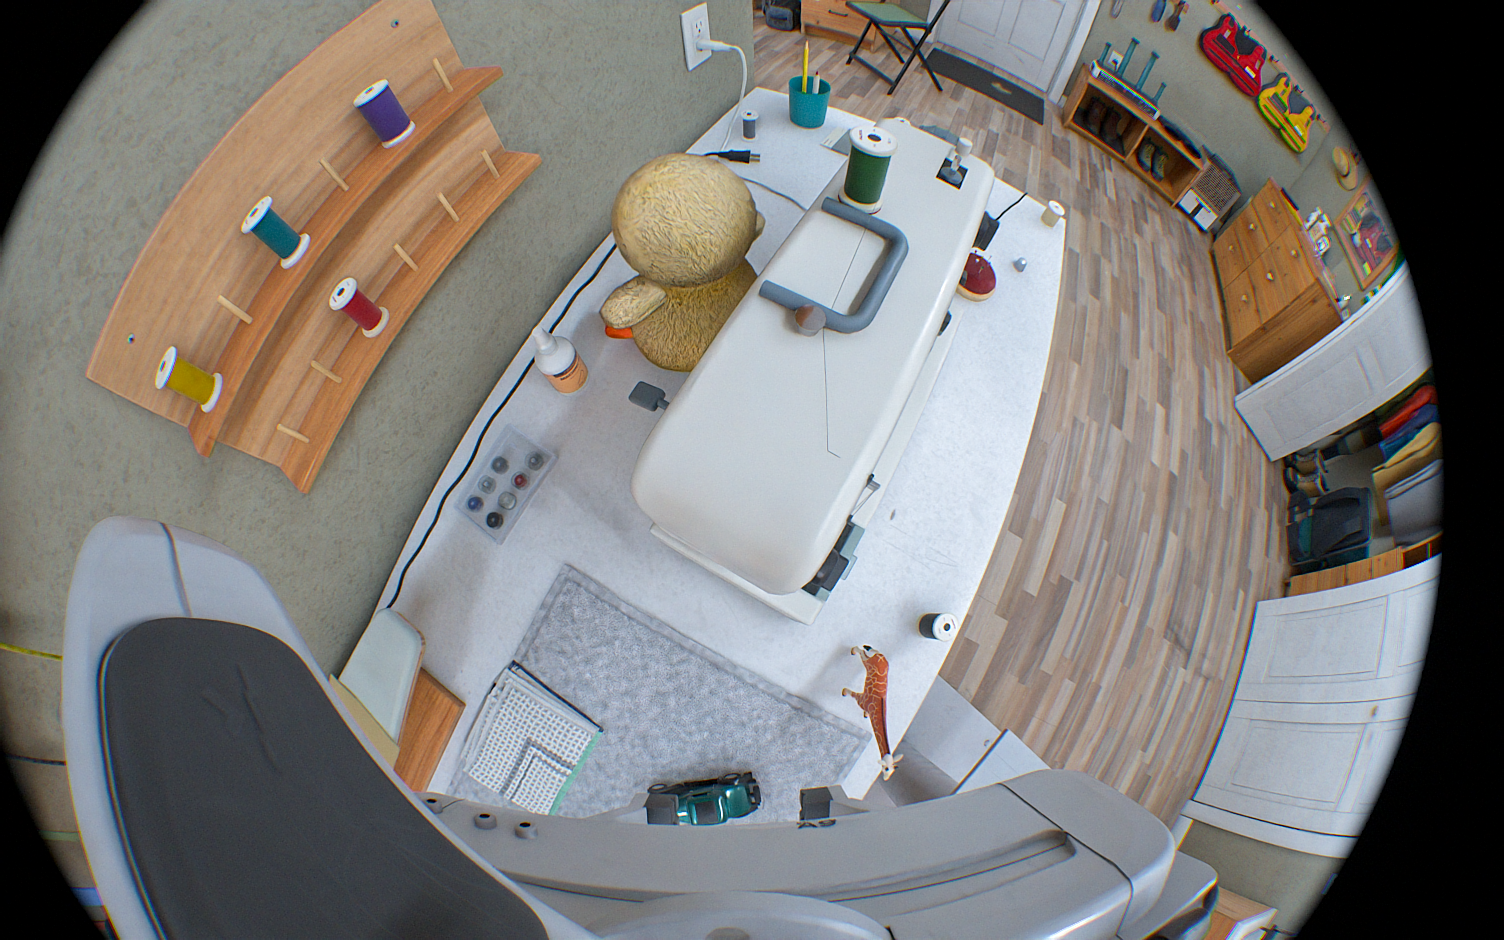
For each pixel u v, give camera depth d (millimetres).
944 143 289
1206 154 974
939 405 552
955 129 1602
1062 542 1201
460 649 534
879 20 1252
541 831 99
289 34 112
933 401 554
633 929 50
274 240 206
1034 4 1117
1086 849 53
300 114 174
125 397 145
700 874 81
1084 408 1280
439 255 361
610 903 71
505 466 568
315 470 333
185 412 210
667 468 249
